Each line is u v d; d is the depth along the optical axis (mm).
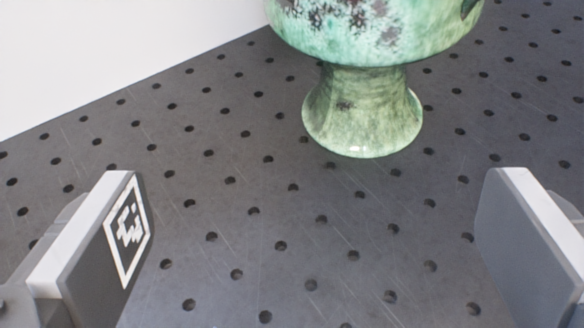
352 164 489
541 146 490
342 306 389
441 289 393
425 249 419
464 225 433
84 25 511
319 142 505
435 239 425
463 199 452
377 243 426
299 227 442
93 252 81
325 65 468
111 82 578
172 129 538
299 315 386
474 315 389
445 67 583
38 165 514
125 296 95
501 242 93
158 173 496
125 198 95
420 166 481
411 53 352
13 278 78
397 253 418
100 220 85
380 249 421
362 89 453
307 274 409
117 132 540
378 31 336
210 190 477
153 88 597
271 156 503
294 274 410
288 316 386
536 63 578
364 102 463
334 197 462
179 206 466
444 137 506
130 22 541
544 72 566
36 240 451
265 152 507
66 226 84
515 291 87
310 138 516
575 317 70
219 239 438
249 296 399
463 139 502
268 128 530
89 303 80
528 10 653
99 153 520
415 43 346
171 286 409
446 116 527
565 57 582
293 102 557
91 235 81
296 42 376
